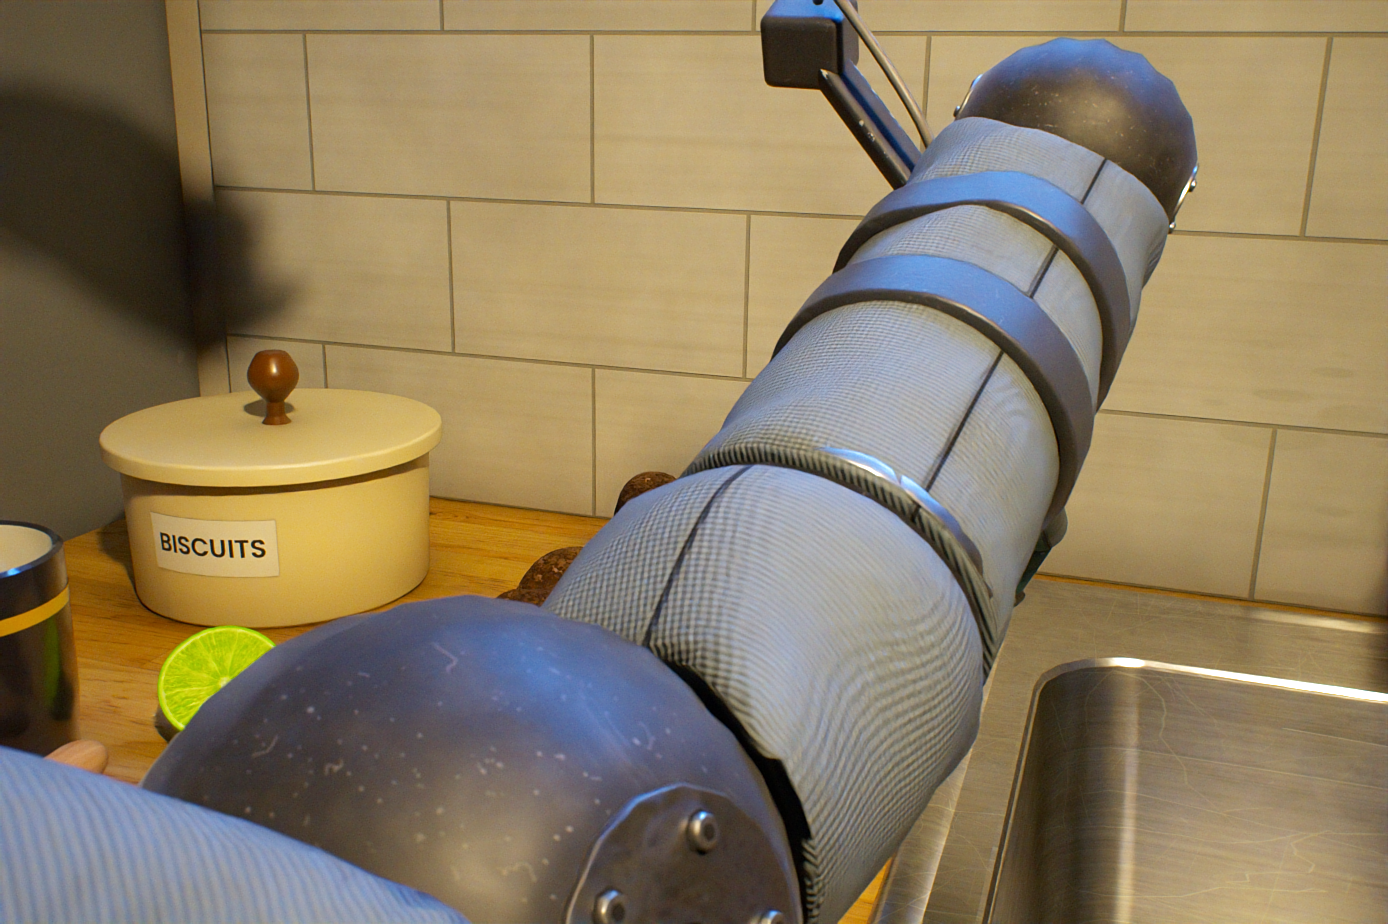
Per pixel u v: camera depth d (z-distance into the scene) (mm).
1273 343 689
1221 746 635
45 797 95
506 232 817
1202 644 661
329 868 108
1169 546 733
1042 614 696
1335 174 659
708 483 192
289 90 842
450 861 118
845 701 166
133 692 592
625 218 789
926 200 265
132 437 676
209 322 918
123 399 848
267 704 133
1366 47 641
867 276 241
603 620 181
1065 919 661
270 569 653
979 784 521
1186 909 655
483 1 784
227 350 919
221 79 856
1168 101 309
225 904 99
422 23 800
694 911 130
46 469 793
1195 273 693
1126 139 303
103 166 811
